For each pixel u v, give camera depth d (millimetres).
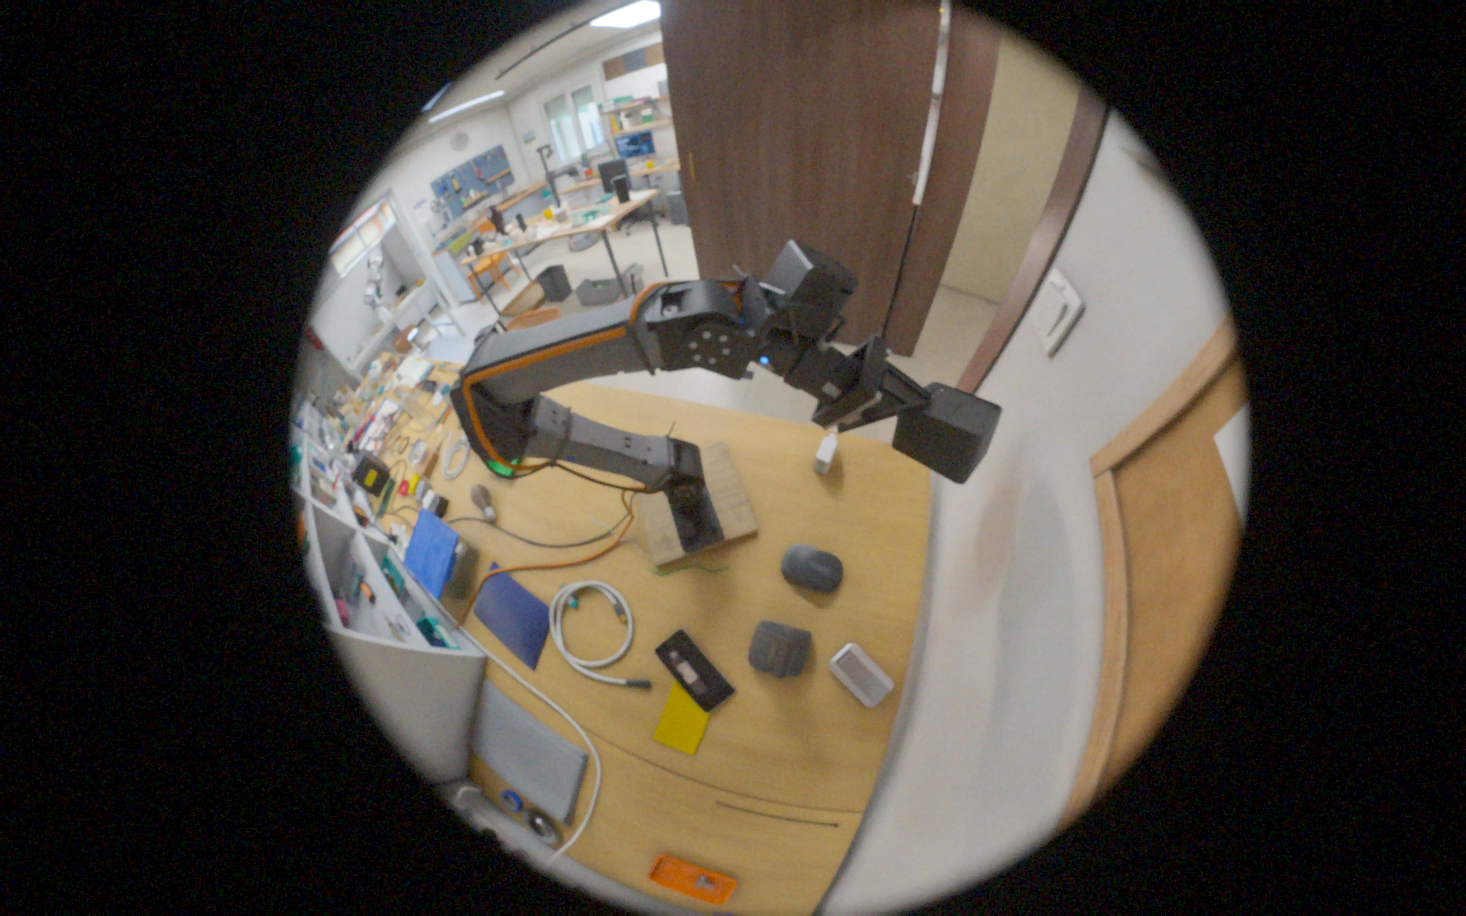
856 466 606
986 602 321
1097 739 71
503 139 2020
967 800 156
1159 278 100
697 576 507
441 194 1662
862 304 1574
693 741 359
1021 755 139
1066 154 164
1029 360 330
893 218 1123
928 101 626
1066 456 239
